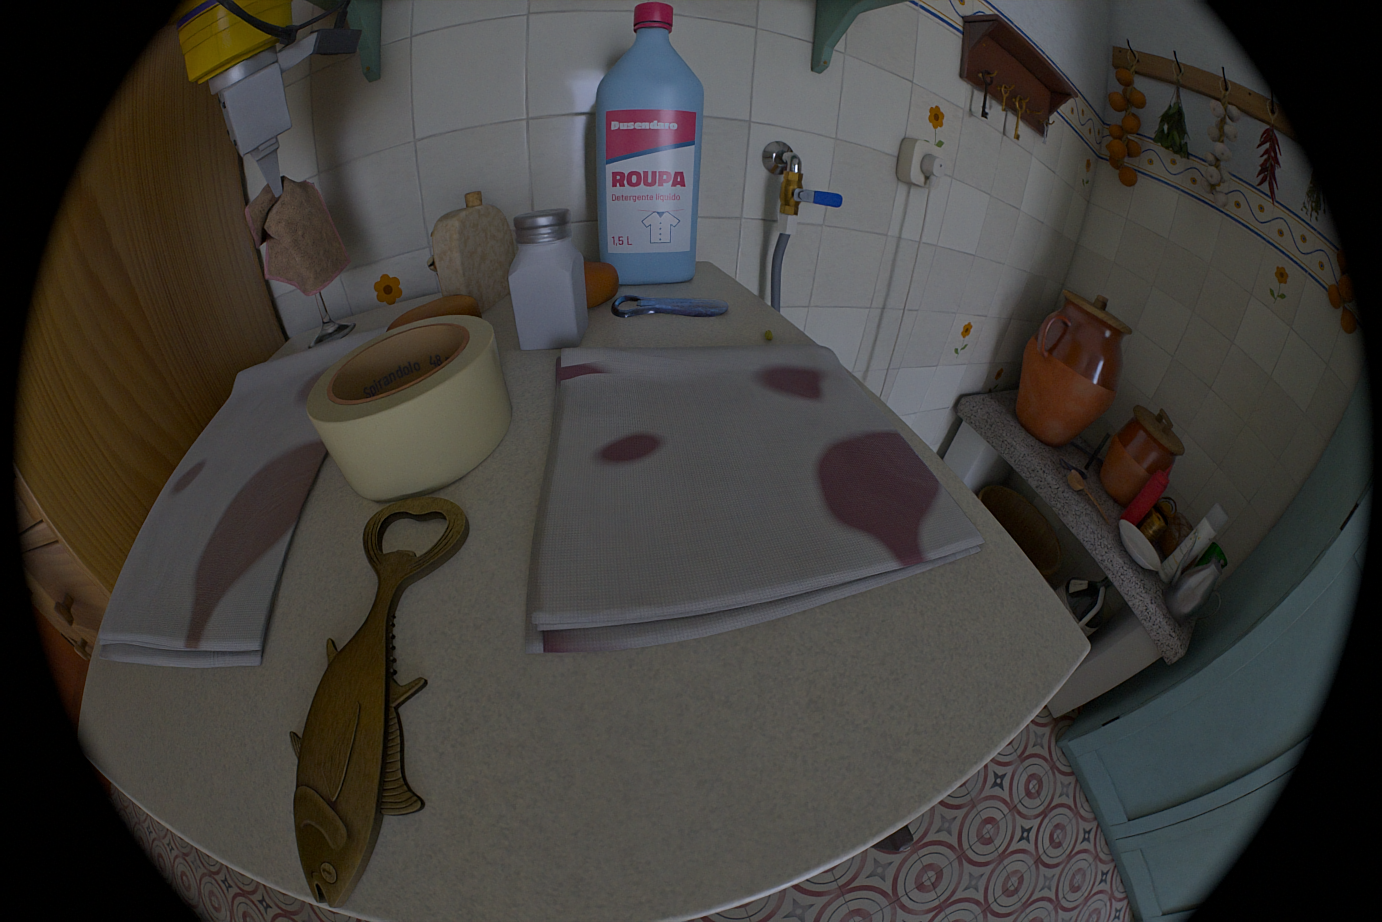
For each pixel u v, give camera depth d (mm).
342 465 133
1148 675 430
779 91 392
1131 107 299
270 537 114
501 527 145
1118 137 391
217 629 70
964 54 345
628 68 238
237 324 252
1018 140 454
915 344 792
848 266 617
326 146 247
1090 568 839
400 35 197
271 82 74
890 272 647
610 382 221
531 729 89
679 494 159
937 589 130
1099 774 397
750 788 81
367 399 128
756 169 469
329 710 72
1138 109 299
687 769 85
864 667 108
